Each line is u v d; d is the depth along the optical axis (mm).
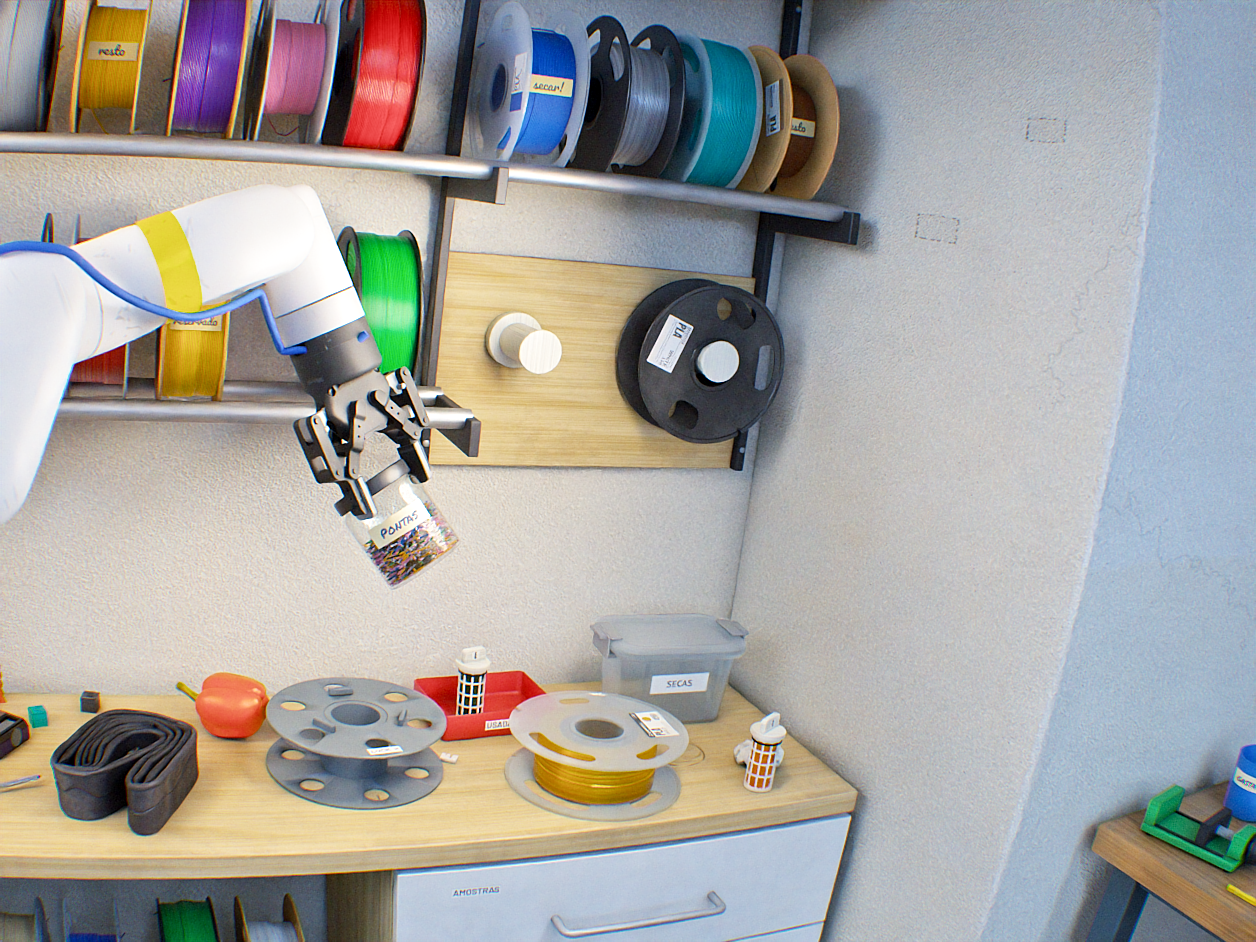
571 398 1468
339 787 1189
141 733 1122
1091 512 1049
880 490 1358
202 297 816
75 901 1366
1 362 614
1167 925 1337
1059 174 1086
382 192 1329
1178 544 1113
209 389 1131
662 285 1480
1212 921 981
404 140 1130
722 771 1349
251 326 1305
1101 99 1025
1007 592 1153
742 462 1575
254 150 1069
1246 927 938
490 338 1389
